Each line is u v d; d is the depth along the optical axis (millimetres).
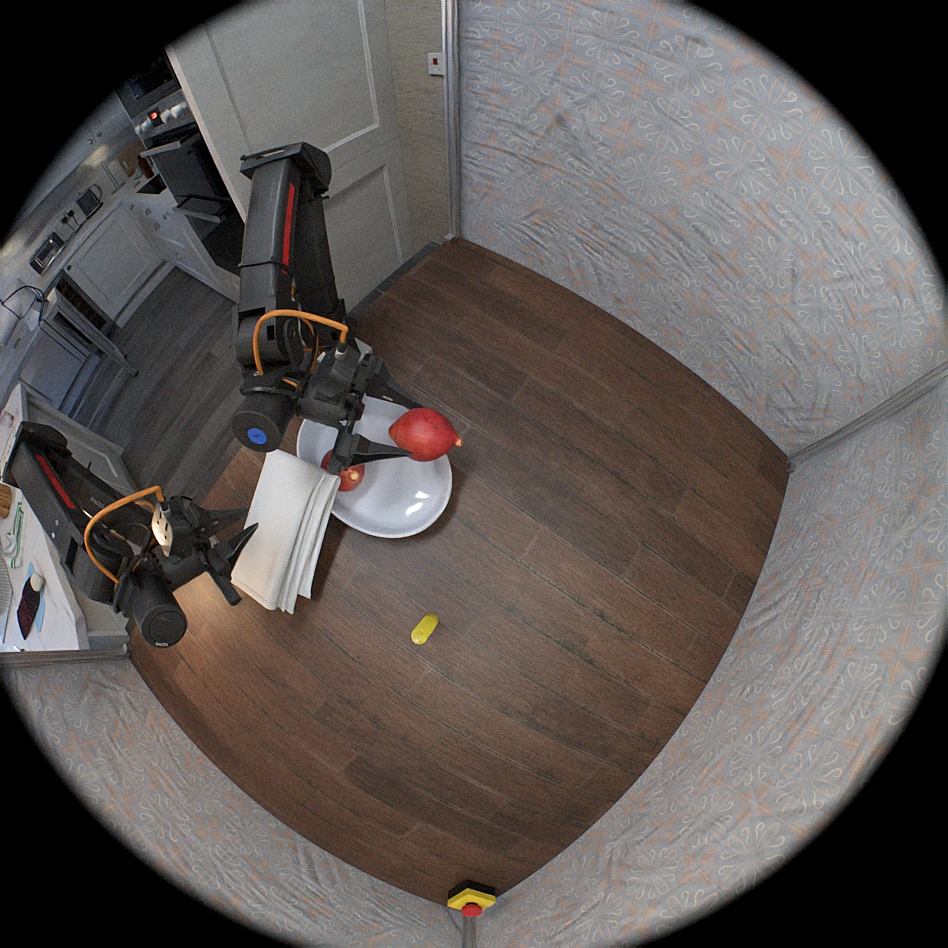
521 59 289
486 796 435
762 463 609
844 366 354
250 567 489
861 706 145
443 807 427
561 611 537
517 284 727
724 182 305
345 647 518
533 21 208
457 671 510
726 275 439
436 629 530
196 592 533
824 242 245
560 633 527
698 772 326
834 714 178
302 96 522
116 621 573
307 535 502
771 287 386
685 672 495
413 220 1310
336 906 225
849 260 226
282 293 342
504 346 677
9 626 345
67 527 208
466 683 504
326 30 359
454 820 416
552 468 606
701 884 129
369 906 256
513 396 645
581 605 540
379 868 361
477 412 636
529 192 556
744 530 569
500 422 630
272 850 293
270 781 423
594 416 635
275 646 513
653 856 231
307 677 500
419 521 570
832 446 466
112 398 1599
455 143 512
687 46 145
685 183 354
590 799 424
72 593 449
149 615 239
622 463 609
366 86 633
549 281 731
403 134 894
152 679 465
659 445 619
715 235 395
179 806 248
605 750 458
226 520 411
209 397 1569
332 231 1033
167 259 1737
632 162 381
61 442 278
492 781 446
